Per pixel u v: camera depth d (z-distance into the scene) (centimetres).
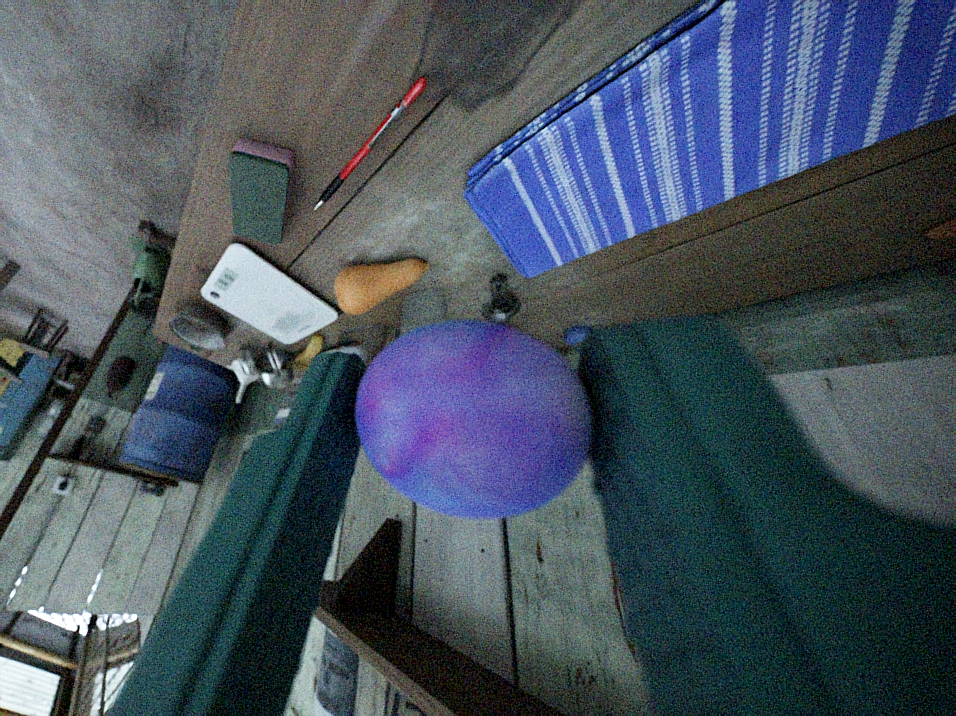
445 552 48.6
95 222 154.1
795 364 28.4
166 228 145.8
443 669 34.7
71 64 91.4
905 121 17.4
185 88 89.9
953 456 21.6
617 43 18.0
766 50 16.3
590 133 21.0
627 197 24.3
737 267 28.0
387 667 33.1
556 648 34.3
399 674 31.8
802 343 28.5
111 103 98.9
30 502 144.7
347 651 45.9
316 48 21.3
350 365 6.2
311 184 30.6
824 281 27.3
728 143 19.9
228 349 75.0
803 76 16.8
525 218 27.2
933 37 14.9
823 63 16.3
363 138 25.7
